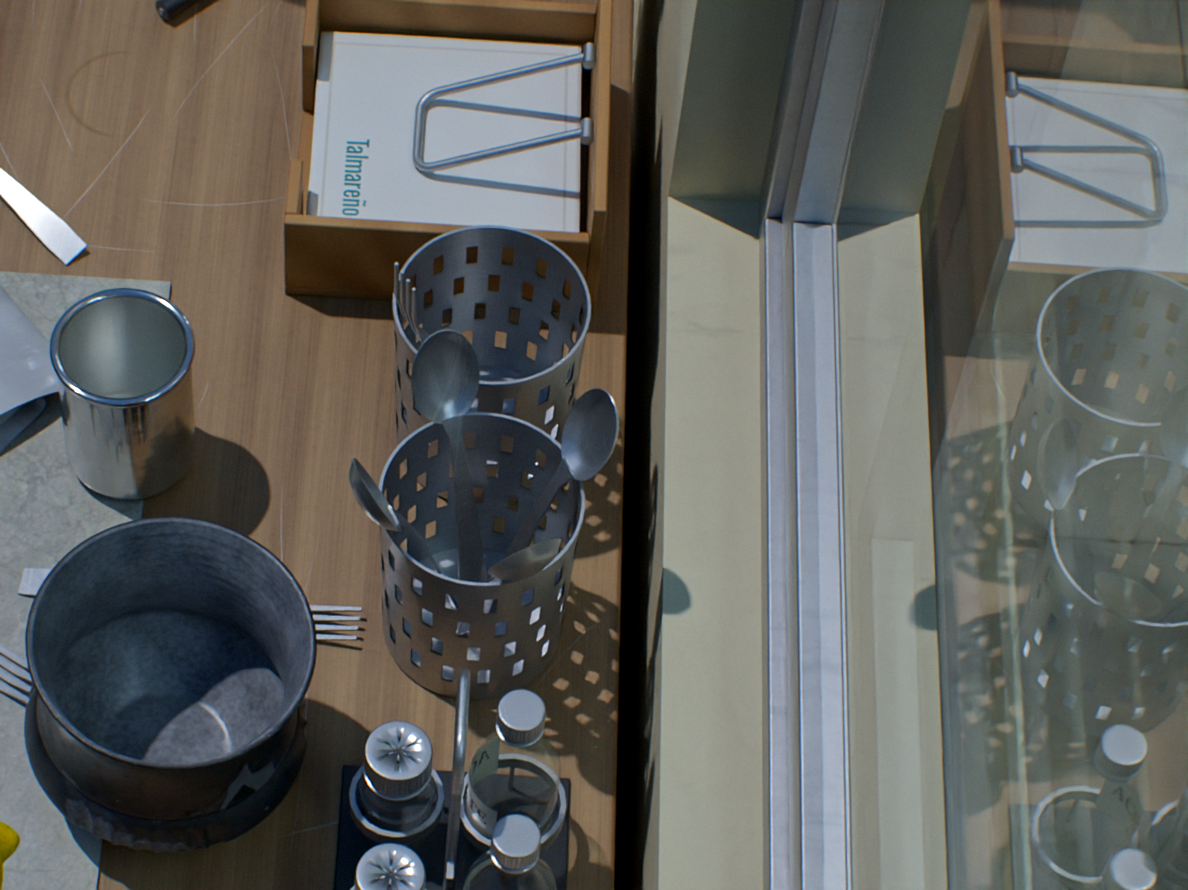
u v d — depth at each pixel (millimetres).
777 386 1788
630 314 2232
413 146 1911
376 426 1855
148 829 1635
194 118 1977
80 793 1639
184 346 1756
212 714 1729
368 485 1653
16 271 1903
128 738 1715
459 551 1748
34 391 1825
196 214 1934
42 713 1647
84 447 1771
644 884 1748
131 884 1682
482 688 1744
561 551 1659
